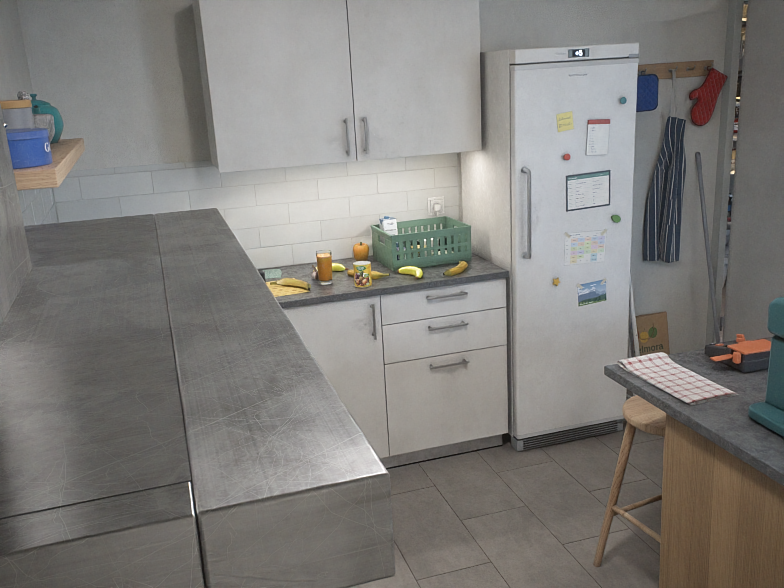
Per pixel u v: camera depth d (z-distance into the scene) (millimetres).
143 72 3435
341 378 3424
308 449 420
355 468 397
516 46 3921
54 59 3320
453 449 3774
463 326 3543
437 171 3951
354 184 3837
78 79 3366
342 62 3330
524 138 3348
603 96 3412
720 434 1924
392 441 3580
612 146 3487
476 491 3459
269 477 393
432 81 3469
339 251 3899
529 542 3076
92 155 3455
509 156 3412
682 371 2289
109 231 1066
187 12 3429
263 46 3218
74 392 516
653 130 4277
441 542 3105
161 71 3455
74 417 477
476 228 3861
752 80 4183
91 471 410
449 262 3706
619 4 4033
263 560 381
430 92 3478
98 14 3328
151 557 363
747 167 4290
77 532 355
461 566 2952
